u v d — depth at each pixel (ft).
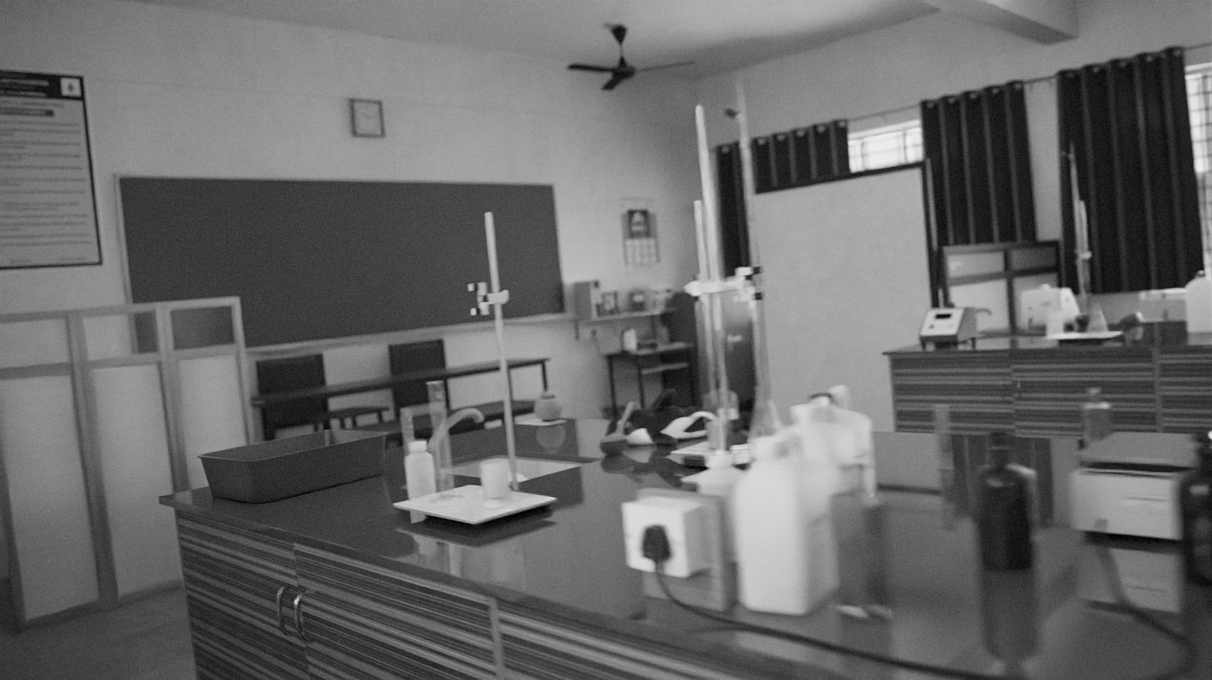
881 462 6.770
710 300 30.314
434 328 24.556
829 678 3.308
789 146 29.982
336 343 22.640
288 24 21.968
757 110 30.960
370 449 8.089
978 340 16.172
